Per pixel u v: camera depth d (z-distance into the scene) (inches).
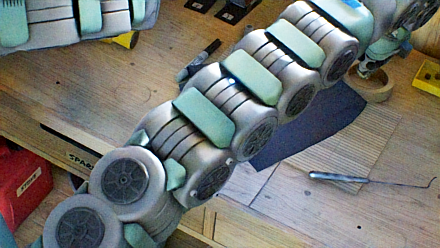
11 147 77.40
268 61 38.00
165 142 36.39
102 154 54.27
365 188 51.89
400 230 49.57
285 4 65.69
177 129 36.60
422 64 60.22
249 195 50.77
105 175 35.67
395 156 54.16
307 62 37.92
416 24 46.96
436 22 62.44
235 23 63.11
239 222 50.80
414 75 60.44
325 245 48.39
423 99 58.55
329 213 50.17
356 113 56.42
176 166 35.66
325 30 38.99
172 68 58.94
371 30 40.32
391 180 52.55
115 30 36.90
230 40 61.78
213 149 36.06
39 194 80.96
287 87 37.29
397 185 52.27
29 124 60.77
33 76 57.25
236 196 50.63
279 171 52.42
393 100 58.22
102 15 36.53
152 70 58.63
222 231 55.96
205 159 35.68
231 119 36.60
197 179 35.67
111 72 58.15
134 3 38.64
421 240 49.11
